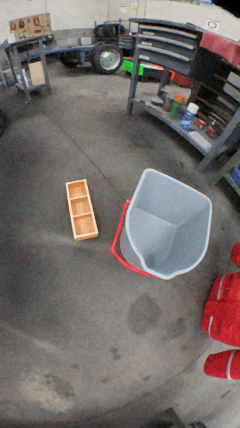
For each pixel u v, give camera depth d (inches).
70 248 25.89
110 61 55.14
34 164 32.86
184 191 19.53
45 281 23.74
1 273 23.80
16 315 21.22
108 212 28.41
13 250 25.46
